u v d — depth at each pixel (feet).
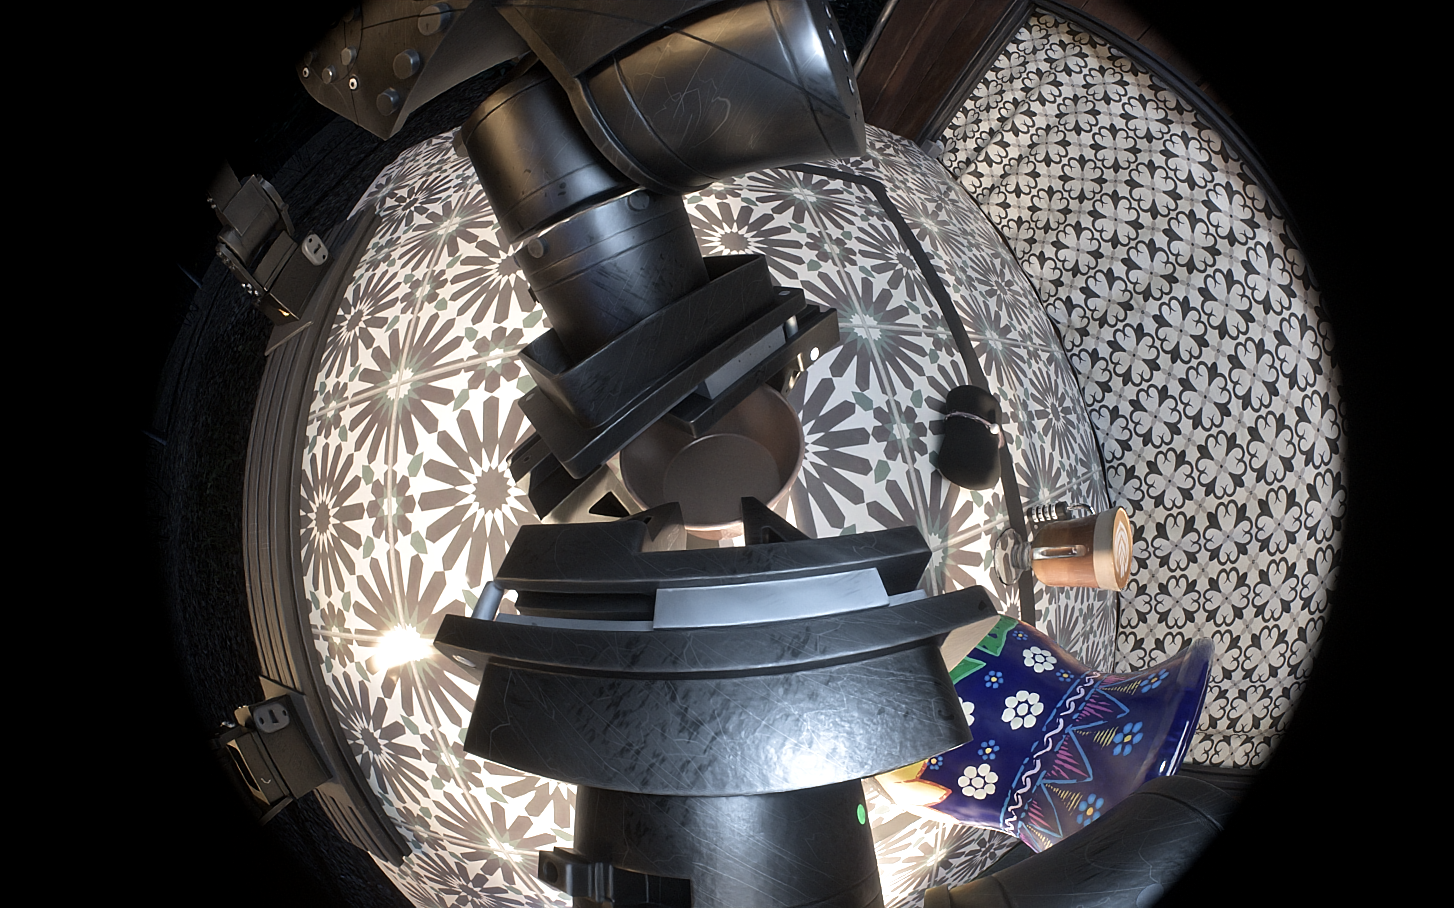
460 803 0.437
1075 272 1.259
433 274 0.787
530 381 0.800
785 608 0.176
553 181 0.185
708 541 0.811
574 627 0.184
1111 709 0.186
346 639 0.473
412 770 0.418
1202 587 0.592
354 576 0.539
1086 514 1.213
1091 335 1.283
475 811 0.444
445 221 0.838
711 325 0.333
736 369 0.379
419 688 0.528
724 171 0.192
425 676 0.546
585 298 0.266
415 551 0.626
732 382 0.383
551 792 0.547
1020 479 1.107
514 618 0.185
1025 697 0.324
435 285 0.783
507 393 0.779
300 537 0.475
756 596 0.183
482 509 0.703
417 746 0.460
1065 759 0.192
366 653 0.492
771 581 0.191
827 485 0.910
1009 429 1.151
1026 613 0.982
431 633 0.587
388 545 0.602
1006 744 0.287
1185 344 0.669
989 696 0.366
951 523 0.977
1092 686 0.254
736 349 0.355
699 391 0.379
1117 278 0.986
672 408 0.380
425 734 0.486
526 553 0.201
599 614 0.205
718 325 0.340
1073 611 1.060
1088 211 0.957
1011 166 1.344
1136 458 1.142
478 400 0.755
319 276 0.488
